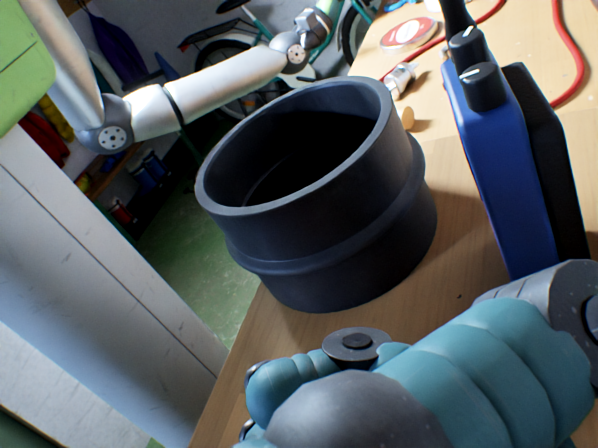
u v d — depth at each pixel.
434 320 0.251
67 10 2.644
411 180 0.267
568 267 0.063
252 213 0.243
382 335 0.102
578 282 0.063
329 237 0.250
